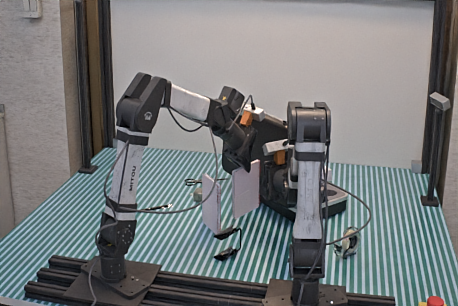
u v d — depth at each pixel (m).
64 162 2.581
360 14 2.141
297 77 2.259
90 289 1.363
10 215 2.675
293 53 2.237
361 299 1.387
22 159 2.626
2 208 2.602
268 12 2.214
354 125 2.261
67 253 1.650
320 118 1.290
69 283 1.481
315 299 1.330
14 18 2.443
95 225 1.815
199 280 1.471
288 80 2.270
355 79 2.212
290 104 1.354
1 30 2.472
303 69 2.245
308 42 2.213
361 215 1.885
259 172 1.874
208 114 1.546
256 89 2.308
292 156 1.564
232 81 2.320
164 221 1.847
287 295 1.378
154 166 2.281
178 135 2.433
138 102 1.381
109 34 2.361
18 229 1.779
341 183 2.130
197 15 2.277
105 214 1.421
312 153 1.292
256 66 2.282
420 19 2.097
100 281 1.437
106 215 1.424
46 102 2.519
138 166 1.416
